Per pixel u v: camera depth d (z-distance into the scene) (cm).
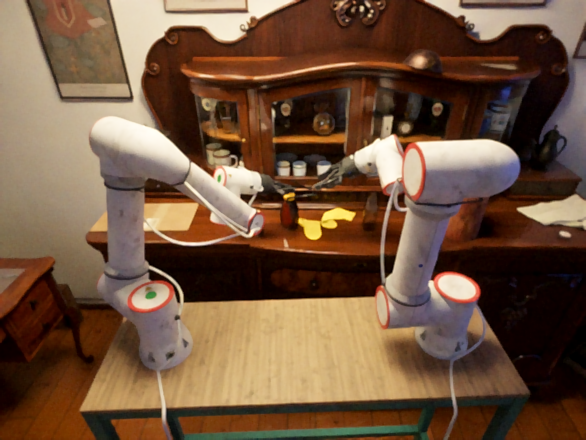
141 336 97.6
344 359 103.9
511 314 158.0
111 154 85.1
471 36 153.2
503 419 101.5
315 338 110.2
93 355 220.4
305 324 114.8
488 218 152.0
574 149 183.6
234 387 96.8
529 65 147.5
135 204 94.1
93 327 238.6
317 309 120.1
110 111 178.5
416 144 71.0
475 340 109.3
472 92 133.6
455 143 71.3
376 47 157.3
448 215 74.5
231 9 152.2
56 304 184.8
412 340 109.4
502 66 145.6
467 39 154.8
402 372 100.3
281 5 152.4
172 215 154.3
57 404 194.5
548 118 171.0
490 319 161.1
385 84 131.6
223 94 137.4
